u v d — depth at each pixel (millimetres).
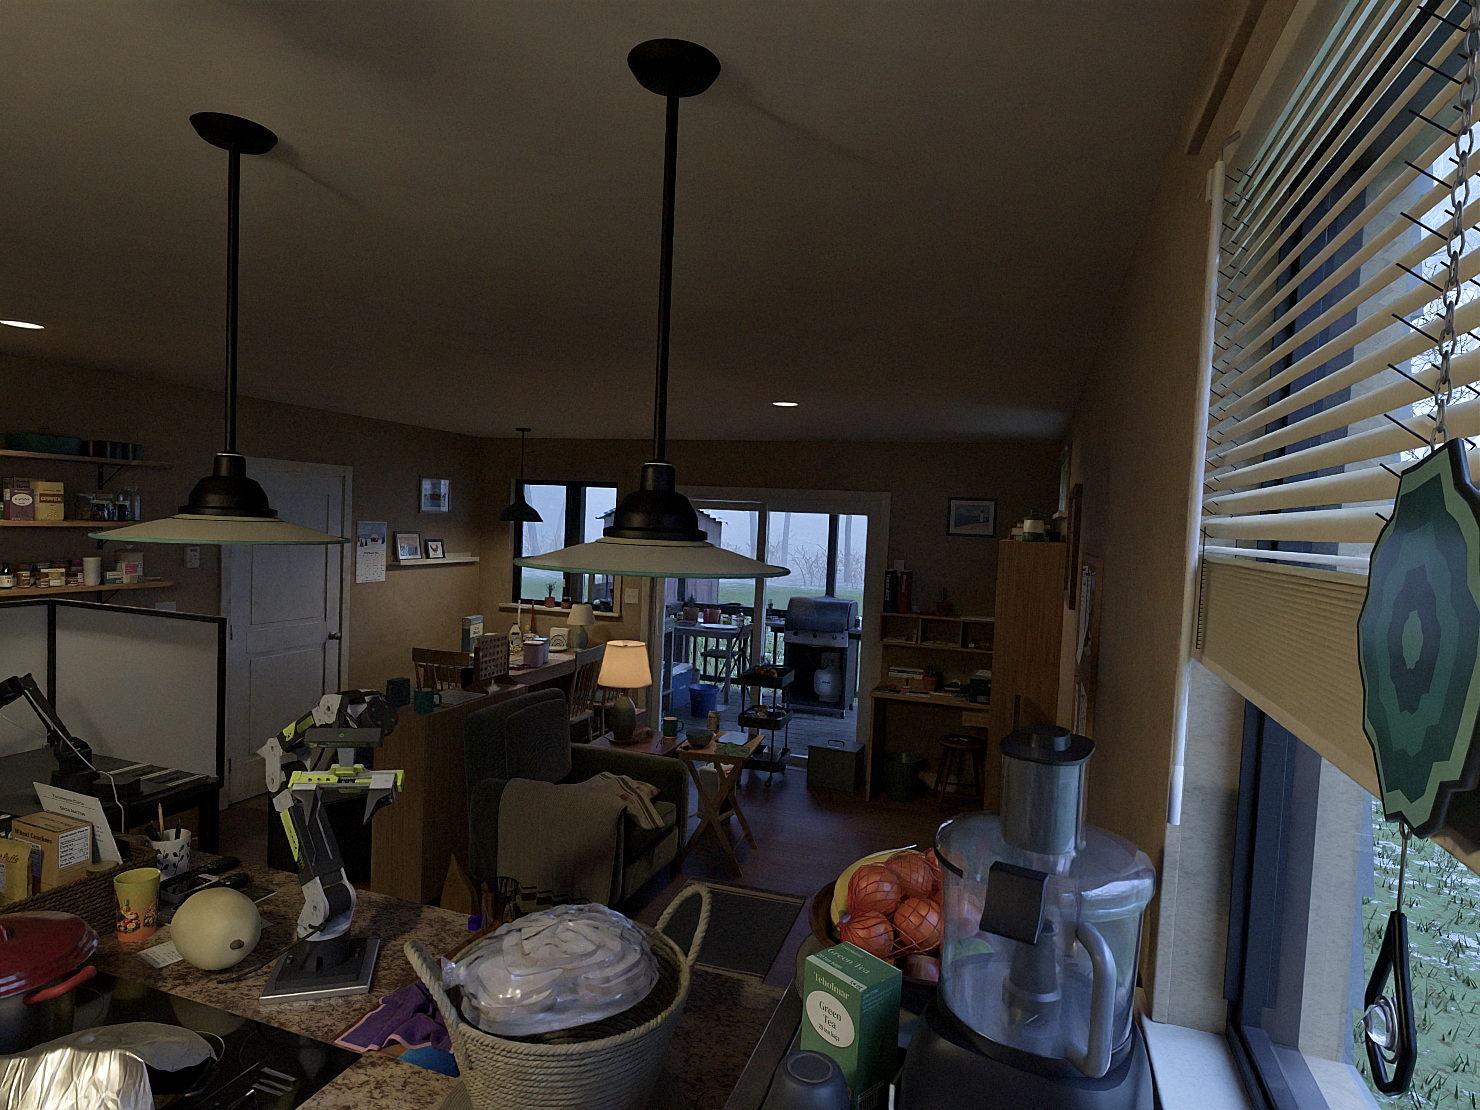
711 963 3457
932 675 5694
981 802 5675
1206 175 873
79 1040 1236
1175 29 980
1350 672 421
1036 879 666
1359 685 407
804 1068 782
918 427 4994
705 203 1588
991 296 2132
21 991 1282
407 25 1042
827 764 5826
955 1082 713
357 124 1321
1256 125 701
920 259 1863
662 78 1104
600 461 6702
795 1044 952
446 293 2345
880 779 6013
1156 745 1078
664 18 1004
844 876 1082
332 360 3544
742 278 2071
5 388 3777
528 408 4914
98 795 2699
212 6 1020
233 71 1174
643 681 4559
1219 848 879
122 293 2515
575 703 5661
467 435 6870
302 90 1220
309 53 1118
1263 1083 764
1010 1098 689
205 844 3024
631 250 1890
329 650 5635
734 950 3570
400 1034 1416
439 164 1462
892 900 958
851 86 1140
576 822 3536
